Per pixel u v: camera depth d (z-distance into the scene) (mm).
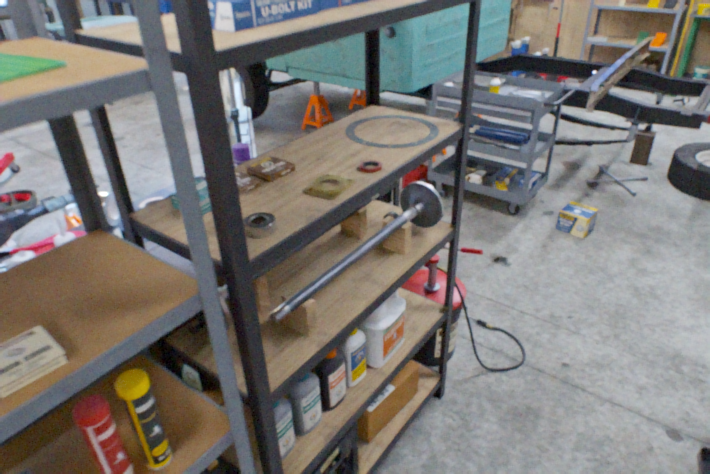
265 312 1469
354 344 1633
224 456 1507
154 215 1182
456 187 1797
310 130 5253
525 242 3381
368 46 1742
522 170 3908
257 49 868
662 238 3390
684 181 3884
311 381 1497
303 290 1368
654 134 4245
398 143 1530
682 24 5973
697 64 6060
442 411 2240
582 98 3625
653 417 2192
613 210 3721
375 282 1580
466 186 3735
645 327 2667
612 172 4265
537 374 2409
